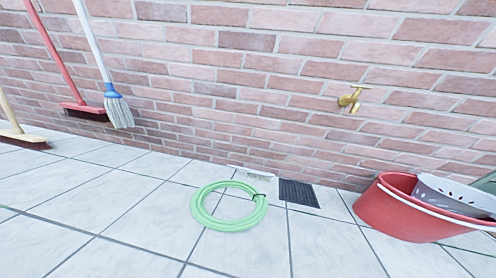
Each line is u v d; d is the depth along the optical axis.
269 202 0.638
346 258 0.452
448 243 0.552
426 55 0.419
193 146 0.845
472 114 0.478
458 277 0.441
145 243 0.421
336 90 0.520
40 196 0.524
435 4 0.363
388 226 0.532
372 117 0.548
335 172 0.740
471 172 0.591
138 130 0.861
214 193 0.648
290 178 0.834
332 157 0.690
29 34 0.644
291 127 0.643
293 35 0.457
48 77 0.766
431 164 0.607
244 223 0.479
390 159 0.633
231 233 0.482
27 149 0.788
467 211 0.438
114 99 0.646
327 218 0.596
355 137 0.608
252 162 0.819
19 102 0.942
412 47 0.415
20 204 0.486
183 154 0.905
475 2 0.349
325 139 0.644
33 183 0.575
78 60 0.670
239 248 0.441
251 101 0.613
